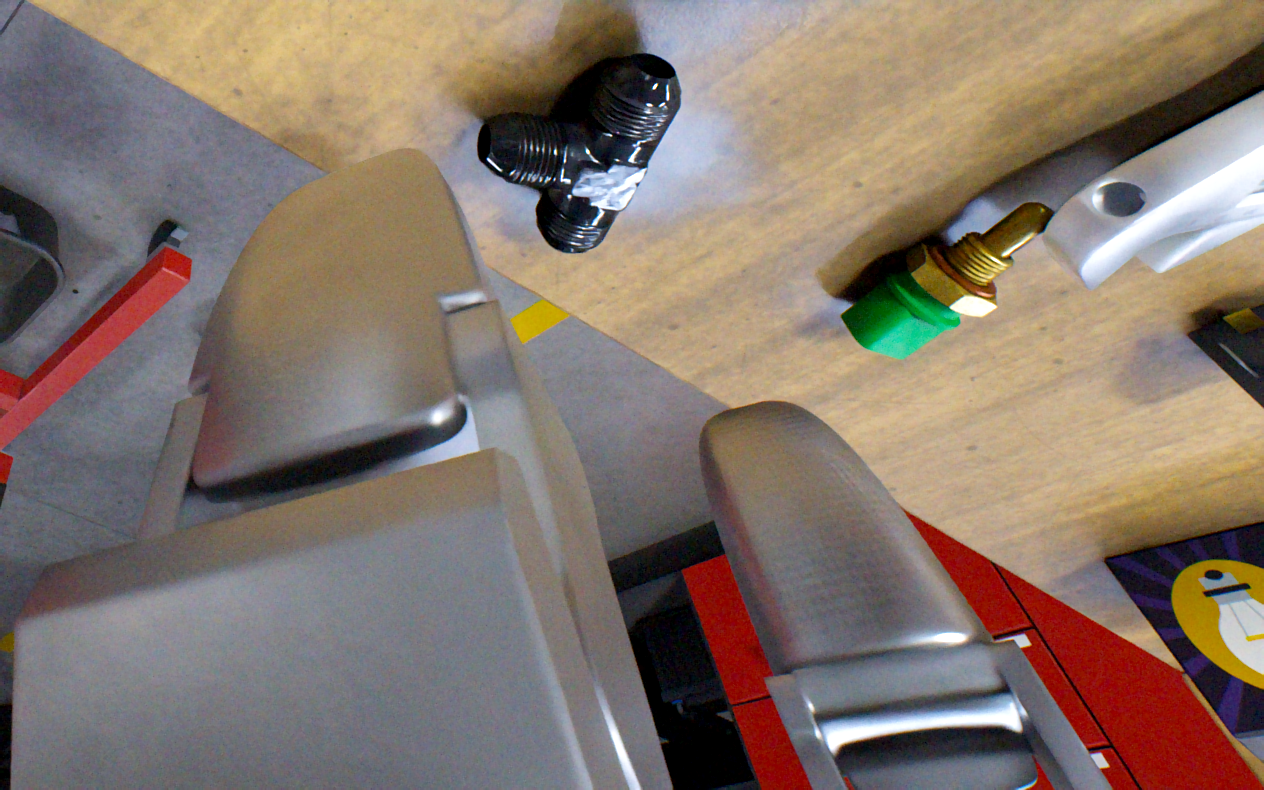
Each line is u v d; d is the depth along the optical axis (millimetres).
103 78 1342
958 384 271
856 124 213
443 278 57
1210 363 255
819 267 244
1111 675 1330
